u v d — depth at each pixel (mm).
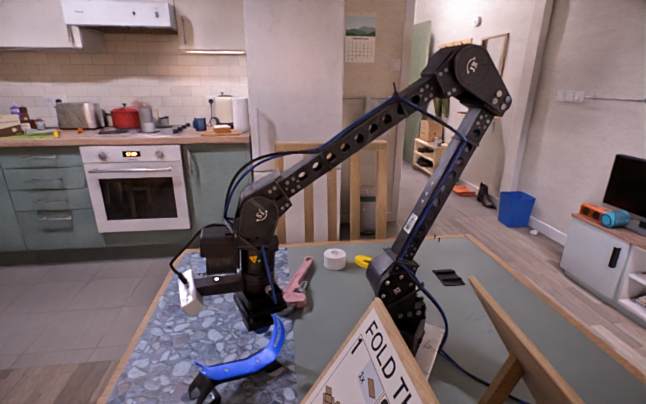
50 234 2358
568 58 2717
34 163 2200
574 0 2644
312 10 2048
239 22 2310
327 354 703
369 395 339
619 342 1780
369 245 1165
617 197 2132
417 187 4328
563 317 816
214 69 2678
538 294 903
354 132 547
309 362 683
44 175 2231
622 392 620
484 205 3678
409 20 2735
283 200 539
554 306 855
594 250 2114
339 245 1164
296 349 715
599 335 1828
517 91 3306
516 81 3314
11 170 2197
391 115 552
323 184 2407
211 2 2252
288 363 677
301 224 2484
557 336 755
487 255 1102
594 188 2535
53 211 2311
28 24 2167
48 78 2557
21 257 2450
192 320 796
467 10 4104
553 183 2913
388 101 540
